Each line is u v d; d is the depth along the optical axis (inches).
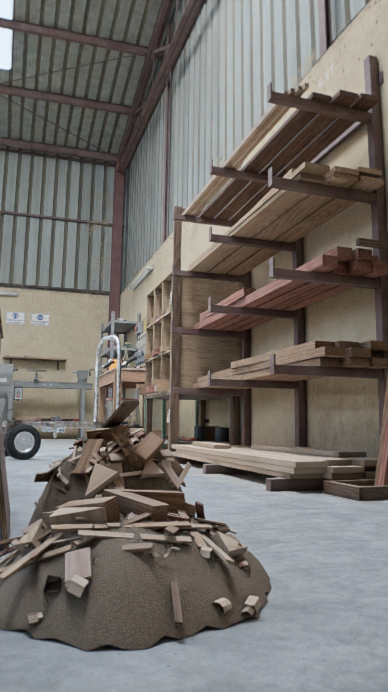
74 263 382.48
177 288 163.03
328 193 100.63
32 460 153.22
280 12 163.94
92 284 384.34
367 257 96.59
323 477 91.39
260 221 119.51
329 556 44.70
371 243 95.11
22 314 363.13
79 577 27.77
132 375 230.37
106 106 347.06
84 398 347.67
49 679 22.33
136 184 366.84
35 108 349.79
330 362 94.63
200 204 153.36
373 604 32.47
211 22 229.71
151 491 38.17
